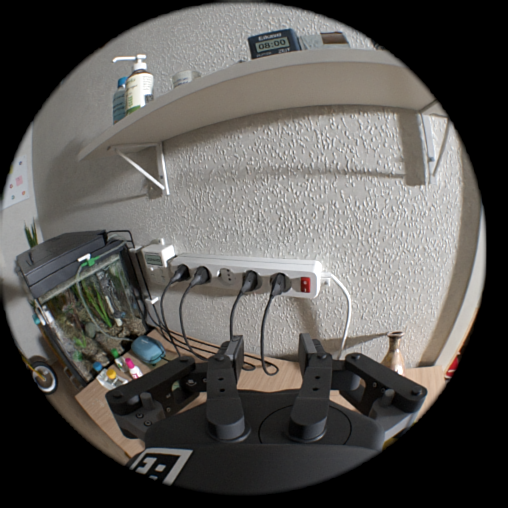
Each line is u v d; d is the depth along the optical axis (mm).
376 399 67
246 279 385
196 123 336
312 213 355
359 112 256
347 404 317
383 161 269
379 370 77
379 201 296
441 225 249
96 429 757
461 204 214
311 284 357
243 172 381
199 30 286
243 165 376
